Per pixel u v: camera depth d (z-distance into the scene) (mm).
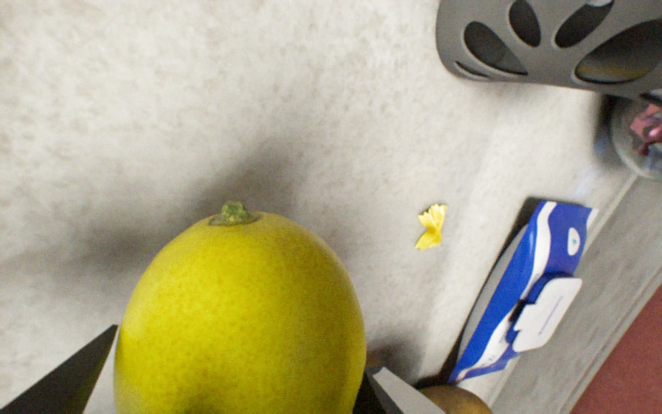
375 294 291
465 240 321
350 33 189
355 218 245
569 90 299
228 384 88
